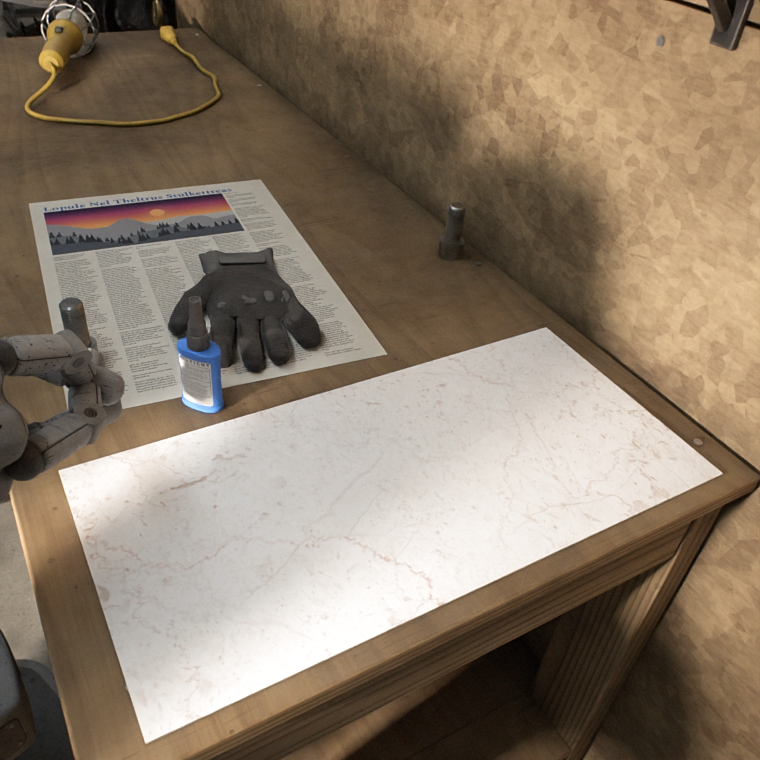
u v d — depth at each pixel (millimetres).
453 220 858
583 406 687
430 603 507
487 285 846
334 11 1075
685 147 624
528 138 788
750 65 557
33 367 445
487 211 882
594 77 690
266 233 900
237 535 539
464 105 869
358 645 480
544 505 586
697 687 778
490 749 933
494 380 707
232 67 1394
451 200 941
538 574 535
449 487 593
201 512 553
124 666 454
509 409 675
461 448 629
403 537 550
